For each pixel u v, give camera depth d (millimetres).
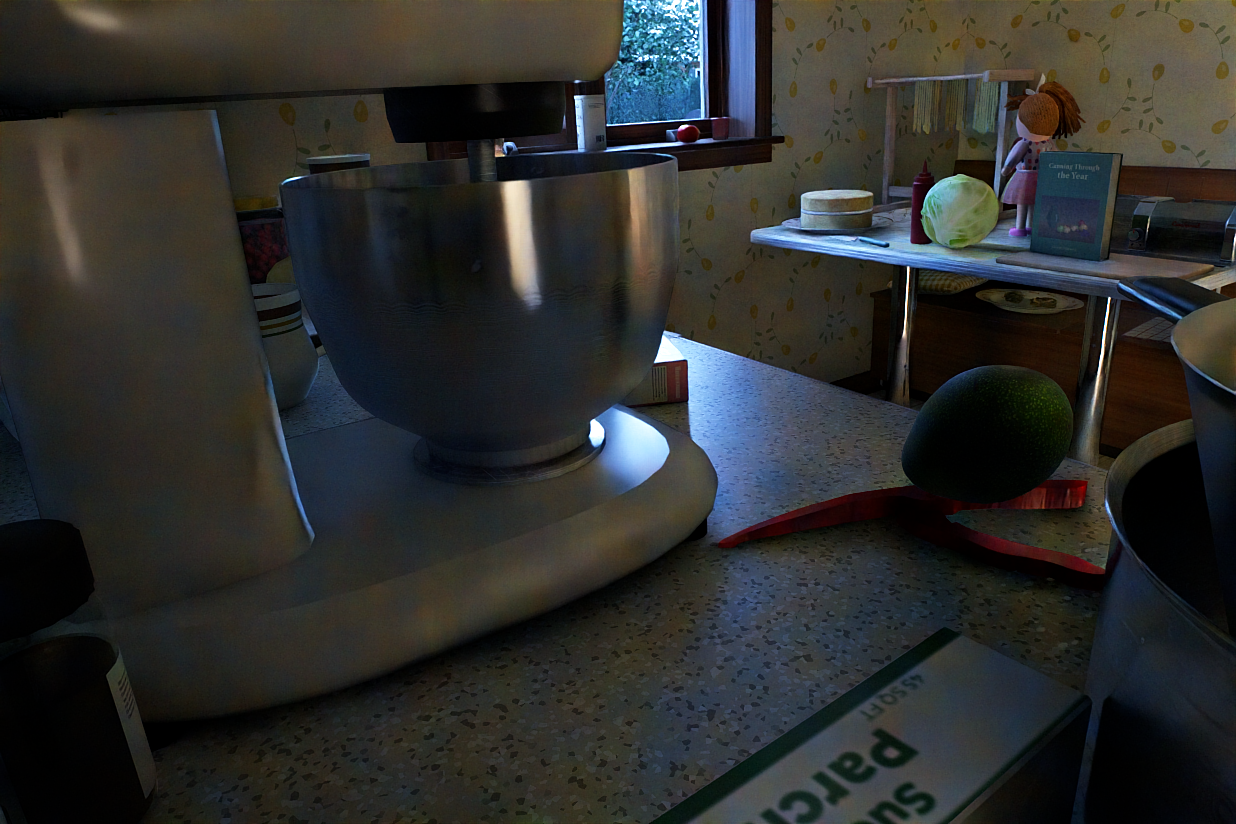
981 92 2476
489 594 358
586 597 401
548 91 402
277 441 368
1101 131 2854
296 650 323
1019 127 2135
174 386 332
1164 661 205
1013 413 382
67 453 318
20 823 258
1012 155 2121
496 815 279
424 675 351
